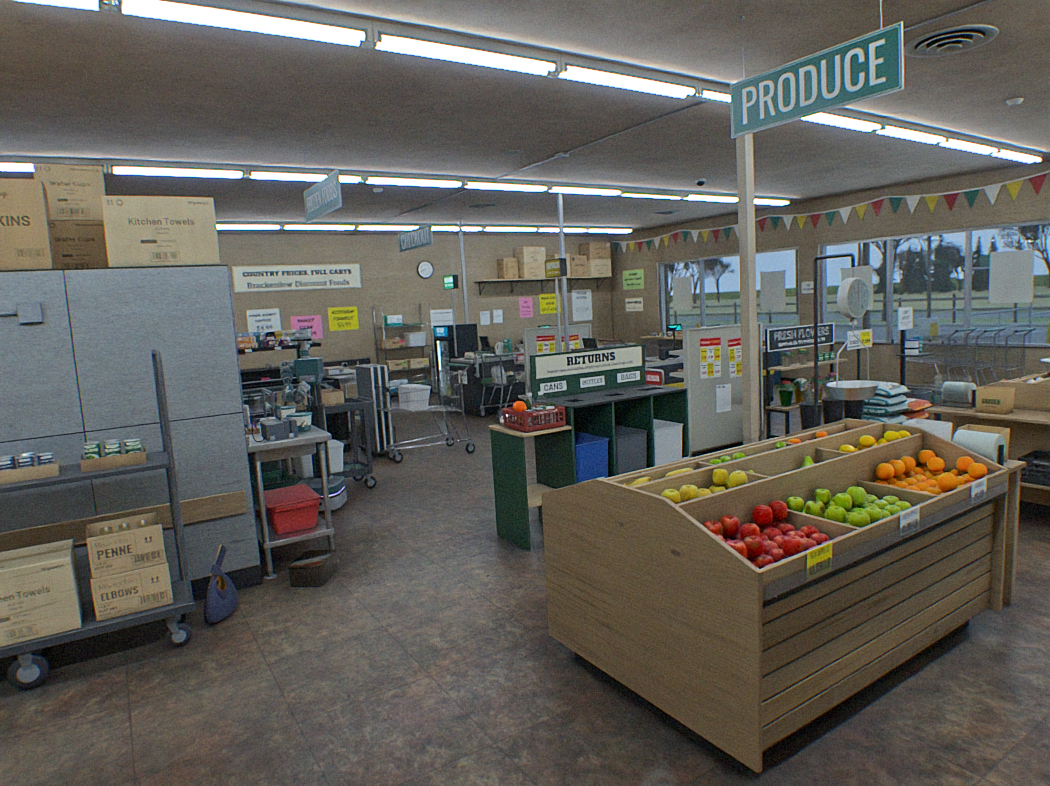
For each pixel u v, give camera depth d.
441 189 8.523
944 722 2.514
